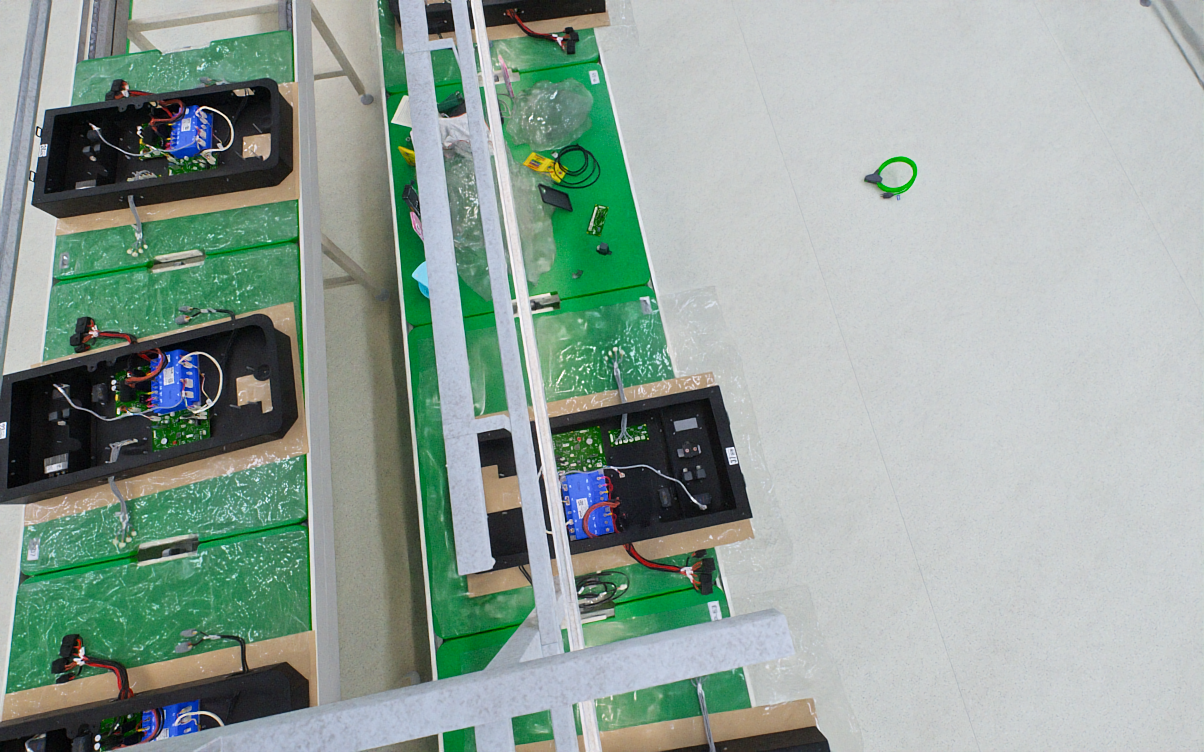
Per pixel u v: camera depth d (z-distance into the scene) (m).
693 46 3.180
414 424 1.750
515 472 1.694
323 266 2.786
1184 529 2.403
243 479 1.697
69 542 1.645
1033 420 2.544
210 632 1.573
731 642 0.508
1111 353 2.636
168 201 1.970
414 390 1.776
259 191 1.988
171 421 1.733
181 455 1.617
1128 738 2.178
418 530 2.416
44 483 1.594
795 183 2.914
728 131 3.010
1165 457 2.493
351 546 2.398
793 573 2.358
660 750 1.482
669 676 0.500
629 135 3.006
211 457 1.713
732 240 2.819
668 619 1.578
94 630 1.576
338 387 2.604
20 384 1.743
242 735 0.488
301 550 1.636
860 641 2.282
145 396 1.744
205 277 1.894
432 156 0.831
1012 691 2.227
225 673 1.540
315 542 1.659
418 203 1.918
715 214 2.862
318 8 3.274
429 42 0.890
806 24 3.223
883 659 2.262
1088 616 2.305
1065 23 3.217
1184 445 2.508
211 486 1.691
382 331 2.684
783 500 2.446
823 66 3.135
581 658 0.507
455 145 2.006
